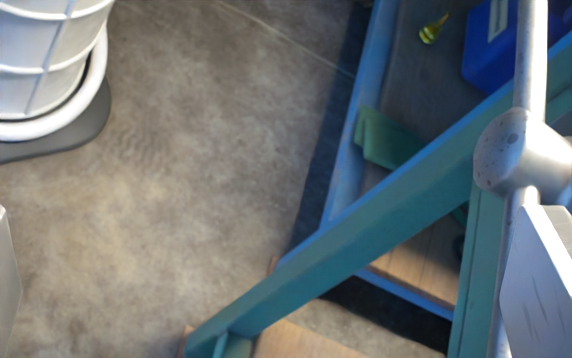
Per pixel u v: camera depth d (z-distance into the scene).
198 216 1.290
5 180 1.164
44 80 1.081
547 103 0.574
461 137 0.678
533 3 0.322
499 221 0.568
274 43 1.515
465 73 1.424
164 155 1.308
